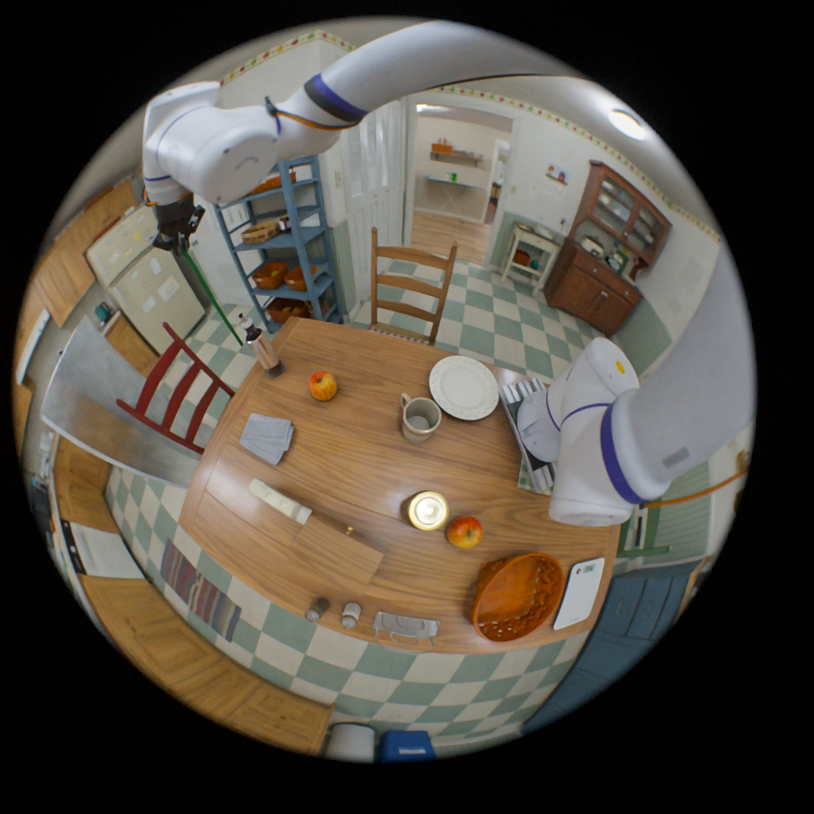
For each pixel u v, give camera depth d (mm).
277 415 565
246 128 59
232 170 94
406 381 618
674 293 609
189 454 774
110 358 396
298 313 1493
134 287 929
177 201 136
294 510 389
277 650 532
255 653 471
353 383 616
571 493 211
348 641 644
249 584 323
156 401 695
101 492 700
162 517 891
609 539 317
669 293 691
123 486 912
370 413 569
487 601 309
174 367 1629
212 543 365
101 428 299
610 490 149
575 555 326
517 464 487
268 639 575
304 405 581
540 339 1749
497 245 2074
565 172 887
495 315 1890
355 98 80
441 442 527
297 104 78
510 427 541
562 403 340
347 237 1274
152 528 812
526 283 2285
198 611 549
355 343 692
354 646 624
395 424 553
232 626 564
